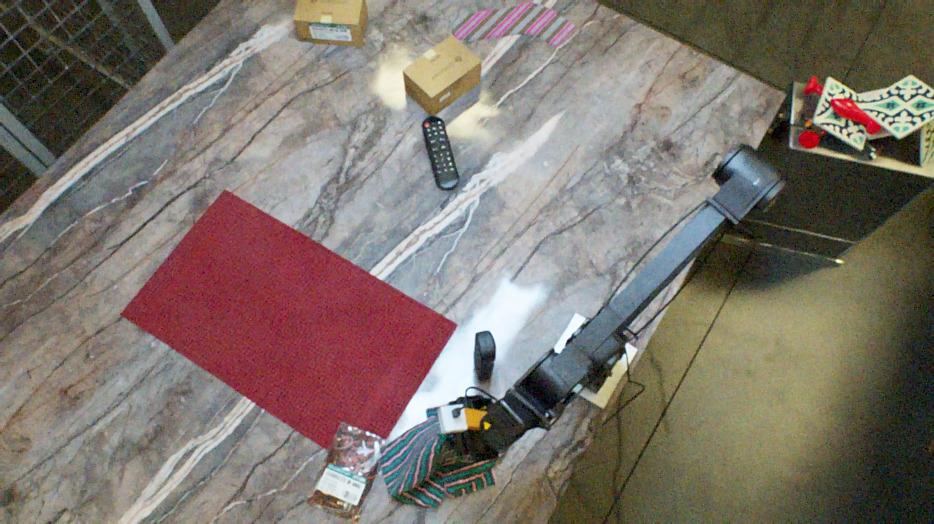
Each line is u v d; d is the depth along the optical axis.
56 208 1.449
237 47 1.623
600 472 1.922
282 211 1.450
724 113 1.560
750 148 0.915
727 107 1.566
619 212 1.456
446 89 1.498
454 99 1.557
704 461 1.936
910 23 2.582
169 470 1.239
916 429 1.975
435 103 1.508
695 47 2.525
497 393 1.300
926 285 2.155
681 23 2.570
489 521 1.209
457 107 1.560
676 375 2.034
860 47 2.533
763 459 1.939
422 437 1.220
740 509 1.885
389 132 1.531
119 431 1.265
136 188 1.469
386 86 1.581
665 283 1.072
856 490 1.907
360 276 1.390
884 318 2.110
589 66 1.609
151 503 1.216
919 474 1.925
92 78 2.447
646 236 1.434
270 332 1.341
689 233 0.940
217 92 1.571
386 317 1.355
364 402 1.288
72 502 1.215
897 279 2.163
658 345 2.070
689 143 1.527
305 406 1.284
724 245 2.205
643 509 1.883
